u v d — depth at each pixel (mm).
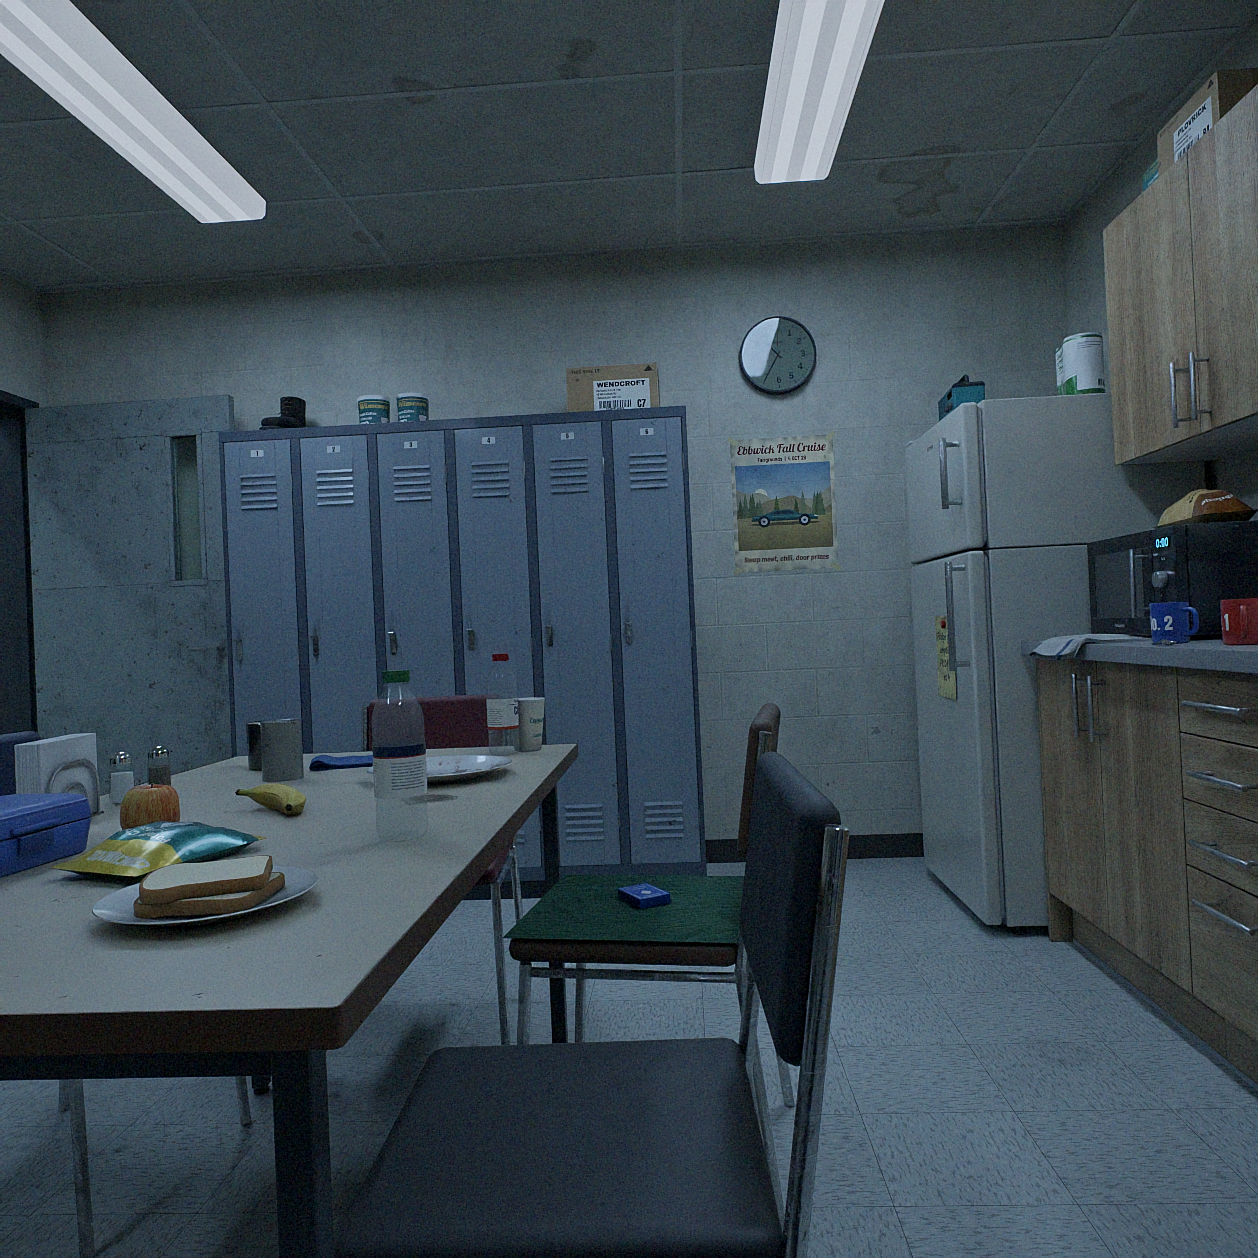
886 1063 2117
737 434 3979
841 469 3954
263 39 2489
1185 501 2566
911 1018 2348
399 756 1180
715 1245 812
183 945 809
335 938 809
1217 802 1913
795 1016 830
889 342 3945
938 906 3245
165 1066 724
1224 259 2245
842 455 3954
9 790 1933
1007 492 2900
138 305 4130
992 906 2896
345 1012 665
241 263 3936
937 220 3817
